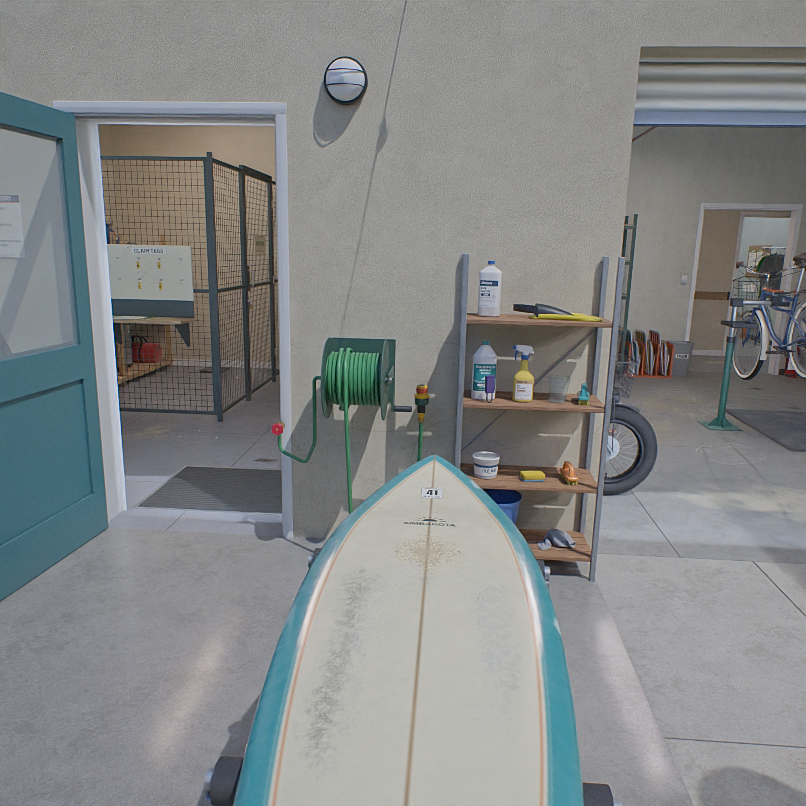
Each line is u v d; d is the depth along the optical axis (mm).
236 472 4640
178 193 8225
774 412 6783
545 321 2960
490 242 3213
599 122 3060
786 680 2499
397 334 3344
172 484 4379
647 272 8800
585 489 3117
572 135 3081
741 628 2842
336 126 3146
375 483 3528
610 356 2967
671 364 8533
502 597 1361
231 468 4721
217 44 3104
